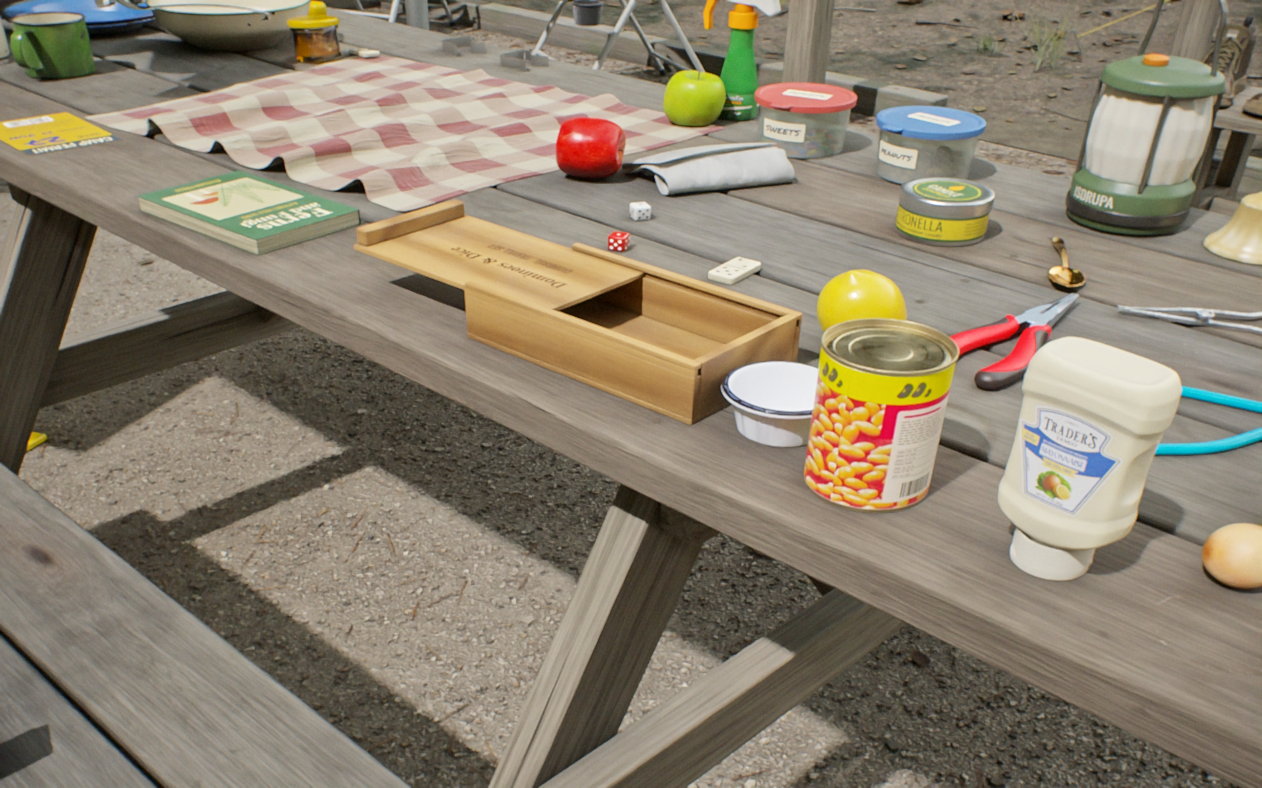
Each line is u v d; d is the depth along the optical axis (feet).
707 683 3.498
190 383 7.649
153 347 5.645
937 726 5.079
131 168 4.208
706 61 14.796
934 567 2.235
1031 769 4.874
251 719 3.172
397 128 4.515
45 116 4.751
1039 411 2.076
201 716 3.178
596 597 3.042
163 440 7.023
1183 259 3.633
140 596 3.616
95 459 6.825
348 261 3.494
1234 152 9.469
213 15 5.540
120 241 9.773
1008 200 4.083
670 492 2.564
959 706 5.189
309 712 3.199
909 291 3.378
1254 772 1.883
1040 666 2.083
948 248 3.677
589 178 4.179
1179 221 3.780
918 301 3.316
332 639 5.498
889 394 2.227
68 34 5.194
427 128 4.636
